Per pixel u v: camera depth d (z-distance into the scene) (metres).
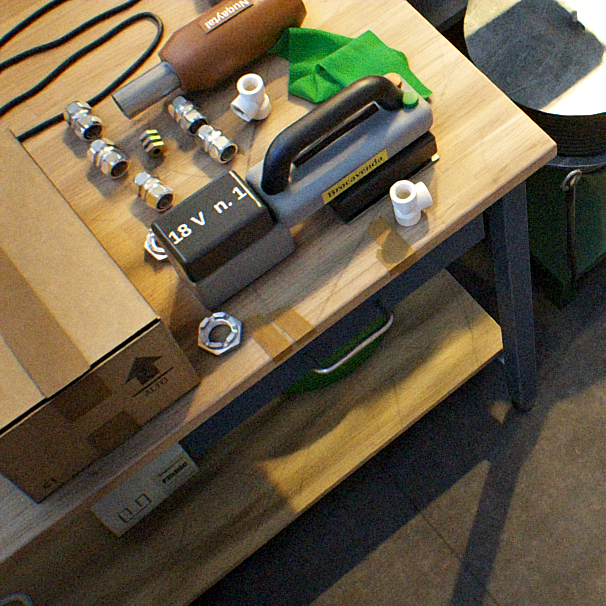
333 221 1.509
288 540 2.228
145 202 1.528
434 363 2.193
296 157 1.425
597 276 2.469
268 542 2.227
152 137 1.546
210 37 1.551
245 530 2.057
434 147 1.520
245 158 1.556
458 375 2.181
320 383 2.159
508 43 2.188
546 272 2.356
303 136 1.384
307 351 1.576
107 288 1.286
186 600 2.004
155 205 1.500
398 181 1.530
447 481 2.274
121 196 1.533
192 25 1.559
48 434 1.266
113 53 1.640
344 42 1.625
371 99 1.418
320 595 2.180
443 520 2.239
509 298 1.919
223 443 2.130
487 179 1.533
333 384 2.178
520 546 2.214
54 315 1.273
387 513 2.248
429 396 2.163
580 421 2.324
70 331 1.264
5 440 1.222
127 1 1.674
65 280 1.292
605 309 2.434
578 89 2.137
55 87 1.615
